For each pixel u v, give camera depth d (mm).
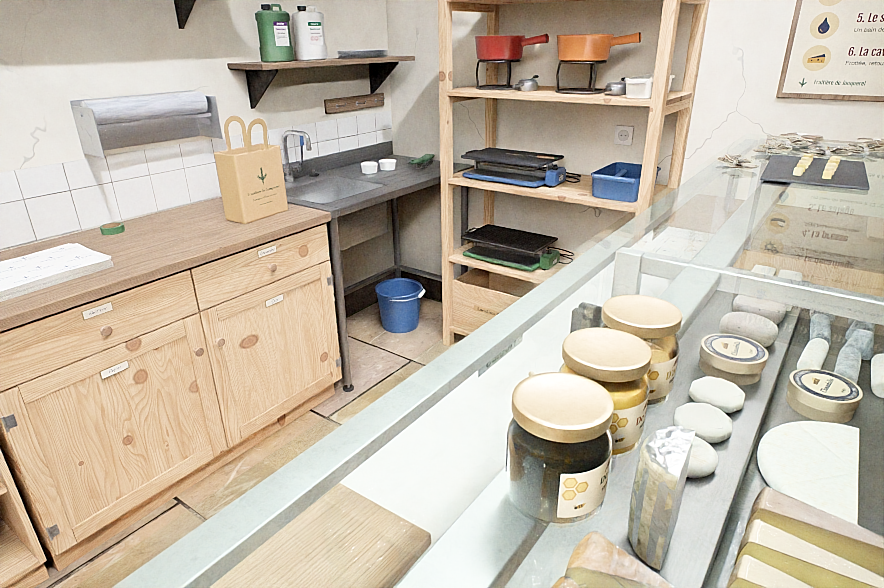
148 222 2213
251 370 2199
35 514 1701
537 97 2324
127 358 1779
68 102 2010
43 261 1748
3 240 1946
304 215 2272
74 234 2088
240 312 2094
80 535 1790
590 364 411
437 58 3050
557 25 2617
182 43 2282
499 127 2972
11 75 1861
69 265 1714
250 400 2230
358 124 3162
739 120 2317
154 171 2308
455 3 2477
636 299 511
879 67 1994
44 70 1930
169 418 1957
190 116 2268
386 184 2736
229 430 2172
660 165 2559
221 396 2104
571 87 2628
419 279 3689
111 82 2106
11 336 1507
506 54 2468
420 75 3150
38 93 1932
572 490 361
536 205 3000
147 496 1951
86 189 2119
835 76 2074
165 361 1895
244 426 2228
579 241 2924
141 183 2277
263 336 2208
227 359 2096
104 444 1791
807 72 2118
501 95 2416
